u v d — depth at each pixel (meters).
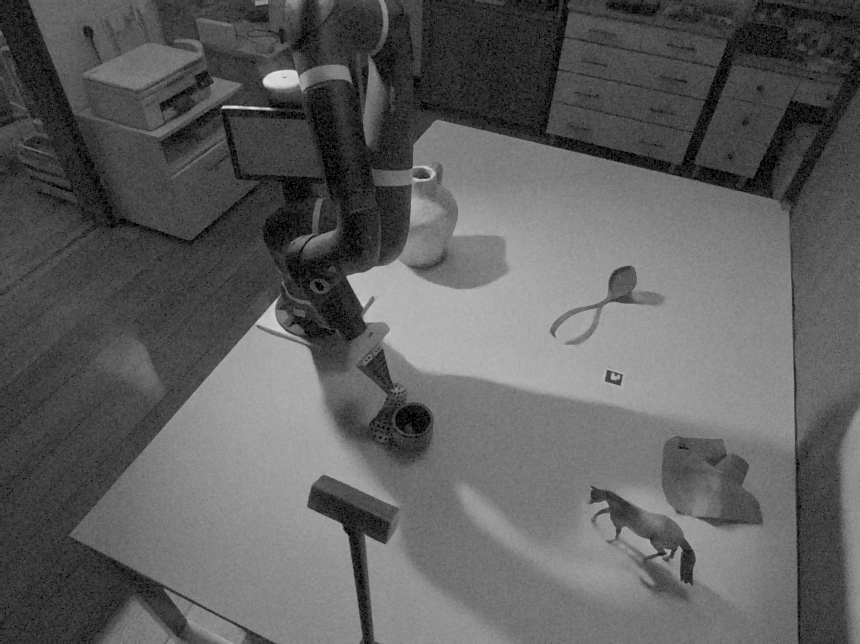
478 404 1.362
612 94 3.355
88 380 2.357
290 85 1.085
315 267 1.045
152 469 1.218
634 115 3.381
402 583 1.075
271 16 2.919
